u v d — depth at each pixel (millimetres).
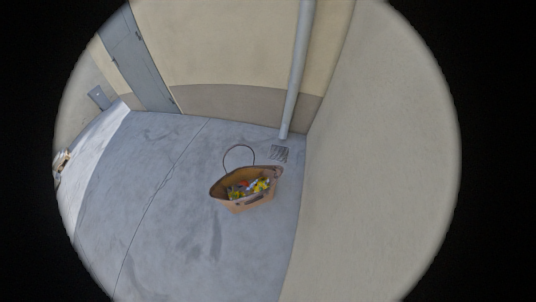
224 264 546
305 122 994
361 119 293
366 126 266
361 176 255
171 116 1429
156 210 716
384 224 142
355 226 218
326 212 385
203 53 691
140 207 716
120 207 692
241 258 570
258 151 1022
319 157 626
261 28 489
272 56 624
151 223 655
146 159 1002
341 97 452
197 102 1165
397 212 124
